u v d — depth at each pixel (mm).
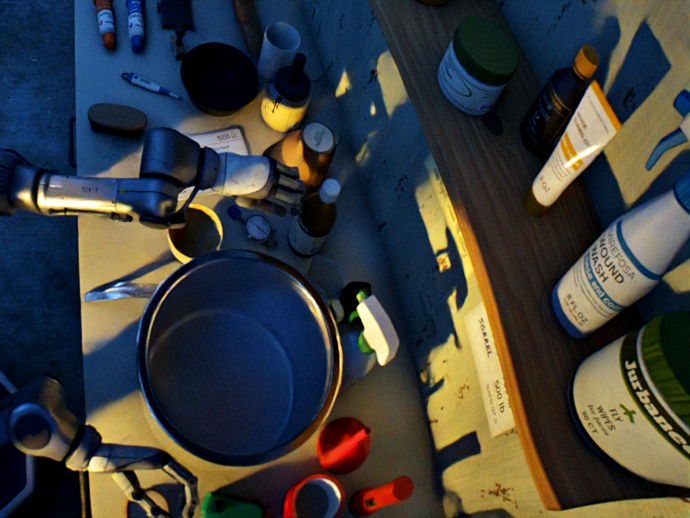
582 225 500
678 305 389
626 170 472
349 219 1104
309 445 802
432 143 590
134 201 917
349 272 1026
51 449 652
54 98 2401
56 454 653
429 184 912
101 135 1206
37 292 1846
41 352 1708
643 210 348
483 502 606
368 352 752
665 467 304
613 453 328
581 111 459
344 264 1037
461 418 712
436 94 625
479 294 737
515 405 383
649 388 301
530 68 662
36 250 1949
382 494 637
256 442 808
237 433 819
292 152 1091
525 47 682
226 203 1118
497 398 635
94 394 855
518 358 407
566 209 517
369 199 1129
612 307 367
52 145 2247
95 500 732
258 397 863
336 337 770
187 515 644
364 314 751
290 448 657
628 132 475
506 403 611
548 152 558
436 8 726
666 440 296
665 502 403
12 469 1240
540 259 478
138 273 1010
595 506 454
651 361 303
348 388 856
